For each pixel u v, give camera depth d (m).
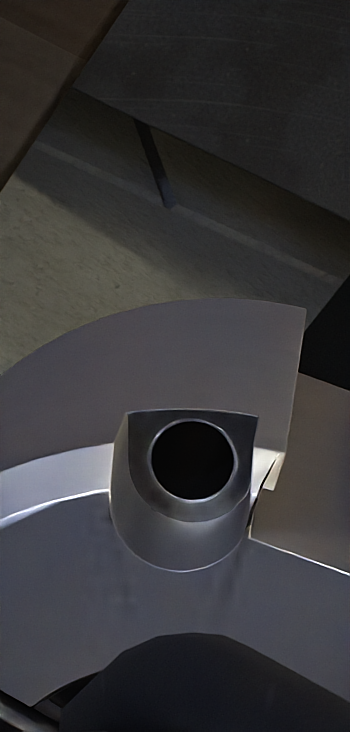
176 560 0.171
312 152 1.011
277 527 0.172
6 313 0.850
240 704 0.110
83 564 0.170
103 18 0.294
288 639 0.170
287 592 0.169
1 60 0.296
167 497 0.180
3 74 0.297
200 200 1.042
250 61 0.973
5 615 0.172
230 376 0.187
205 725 0.113
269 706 0.108
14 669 0.174
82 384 0.191
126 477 0.178
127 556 0.169
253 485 0.167
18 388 0.204
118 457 0.173
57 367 0.204
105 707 0.129
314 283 1.048
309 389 0.214
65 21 0.294
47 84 0.300
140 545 0.172
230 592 0.169
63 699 0.174
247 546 0.168
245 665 0.114
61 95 0.302
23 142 0.305
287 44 0.970
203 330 0.204
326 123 1.002
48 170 0.969
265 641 0.170
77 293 0.897
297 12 0.960
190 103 0.982
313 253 1.074
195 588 0.170
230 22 0.958
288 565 0.168
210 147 1.000
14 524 0.170
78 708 0.134
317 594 0.168
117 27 0.950
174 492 0.181
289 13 0.960
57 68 0.298
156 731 0.123
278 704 0.107
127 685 0.125
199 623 0.170
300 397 0.210
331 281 1.067
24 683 0.174
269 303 0.216
